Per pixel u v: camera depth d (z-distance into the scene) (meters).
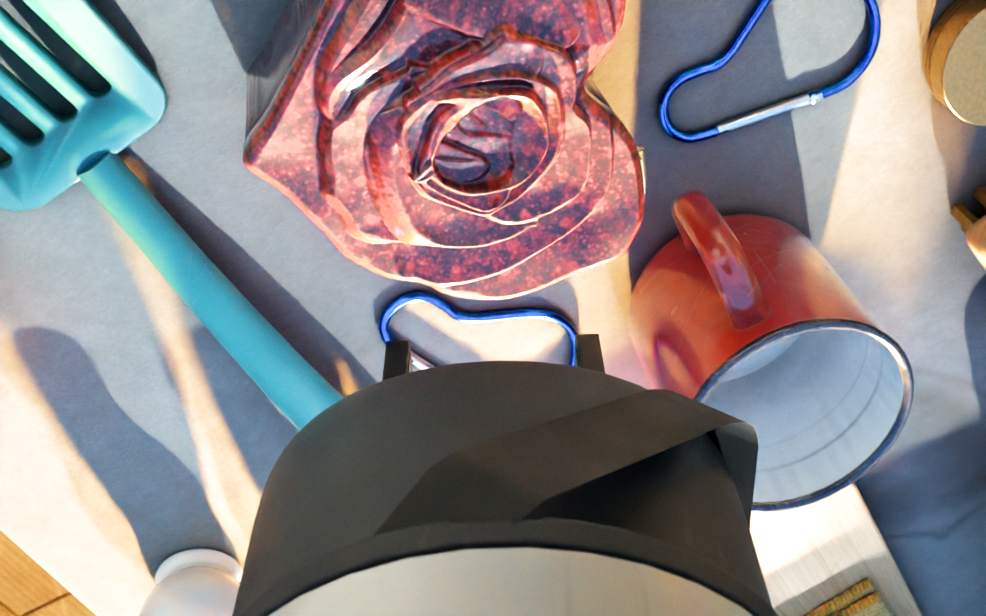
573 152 0.320
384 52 0.296
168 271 0.383
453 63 0.298
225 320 0.394
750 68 0.396
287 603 0.119
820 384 0.437
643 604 0.110
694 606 0.113
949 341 0.487
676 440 0.144
